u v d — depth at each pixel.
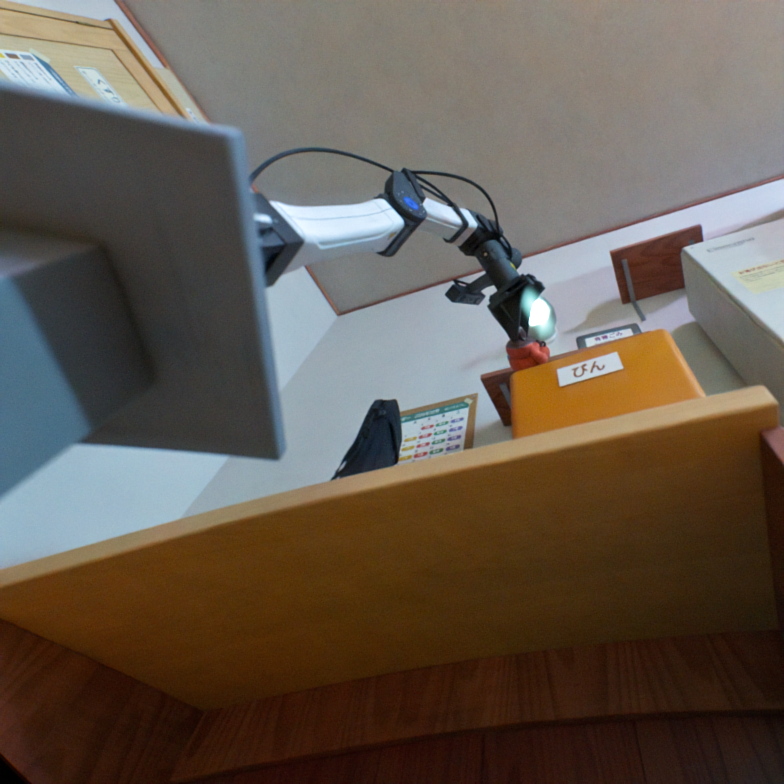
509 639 0.569
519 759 0.524
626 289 1.290
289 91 1.619
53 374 0.183
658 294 1.297
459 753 0.547
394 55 1.549
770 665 0.504
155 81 1.134
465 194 1.824
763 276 0.805
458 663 0.605
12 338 0.166
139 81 1.093
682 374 0.452
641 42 1.516
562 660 0.566
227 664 0.605
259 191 1.831
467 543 0.450
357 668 0.619
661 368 0.472
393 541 0.450
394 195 0.538
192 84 1.616
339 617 0.541
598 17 1.478
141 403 0.247
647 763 0.489
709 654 0.526
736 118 1.646
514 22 1.489
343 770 0.577
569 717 0.522
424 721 0.568
